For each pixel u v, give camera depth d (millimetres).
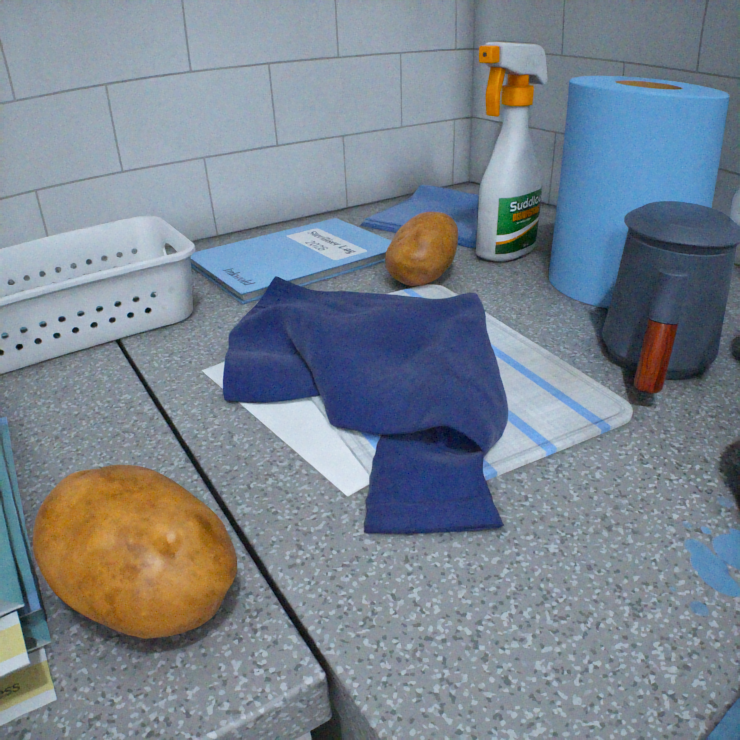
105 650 275
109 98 646
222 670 267
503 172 629
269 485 372
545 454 385
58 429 430
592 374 469
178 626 258
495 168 634
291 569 316
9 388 481
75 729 240
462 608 292
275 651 275
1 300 463
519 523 338
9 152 611
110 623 254
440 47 849
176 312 563
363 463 380
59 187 658
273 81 741
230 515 357
